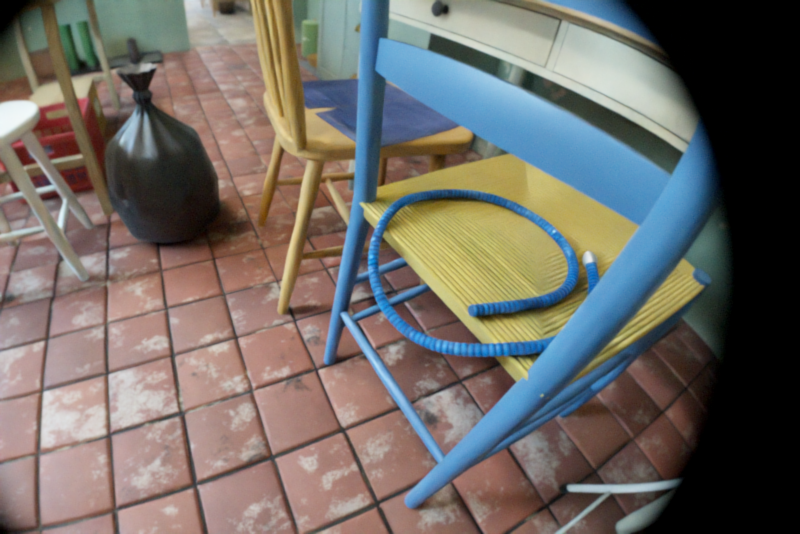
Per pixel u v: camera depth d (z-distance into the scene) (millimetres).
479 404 796
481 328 376
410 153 703
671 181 171
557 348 287
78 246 1088
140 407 741
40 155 901
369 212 516
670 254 184
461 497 655
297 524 611
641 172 189
